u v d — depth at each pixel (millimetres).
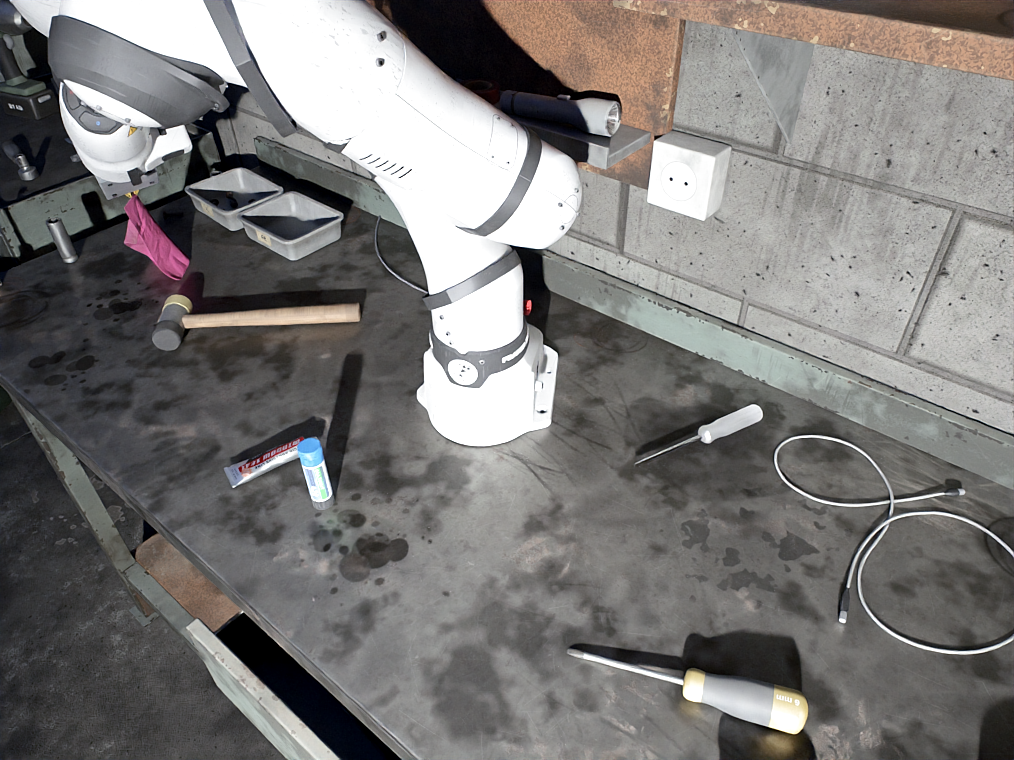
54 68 523
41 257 1327
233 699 827
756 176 910
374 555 826
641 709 690
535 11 969
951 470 906
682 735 671
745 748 662
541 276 1212
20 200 1434
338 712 820
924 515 854
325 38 530
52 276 1279
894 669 715
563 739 671
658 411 995
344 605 779
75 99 791
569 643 742
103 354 1111
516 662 727
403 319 1164
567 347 1103
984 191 760
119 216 1536
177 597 1620
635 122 958
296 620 767
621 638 745
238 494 898
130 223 1195
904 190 811
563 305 1185
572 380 1046
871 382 940
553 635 749
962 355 860
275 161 1552
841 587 785
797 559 812
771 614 762
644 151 971
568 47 965
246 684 731
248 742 1568
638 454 936
